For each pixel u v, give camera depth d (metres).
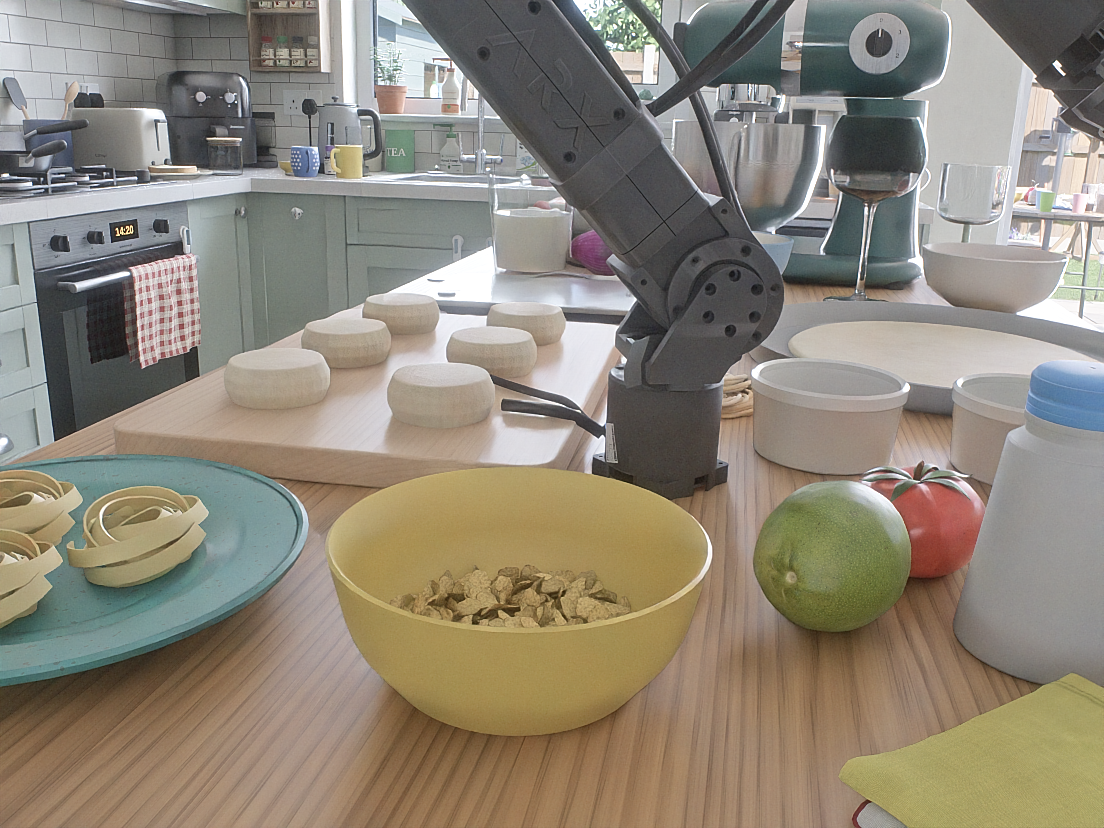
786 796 0.275
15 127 2.671
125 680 0.320
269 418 0.537
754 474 0.531
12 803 0.261
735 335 0.463
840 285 1.181
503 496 0.385
